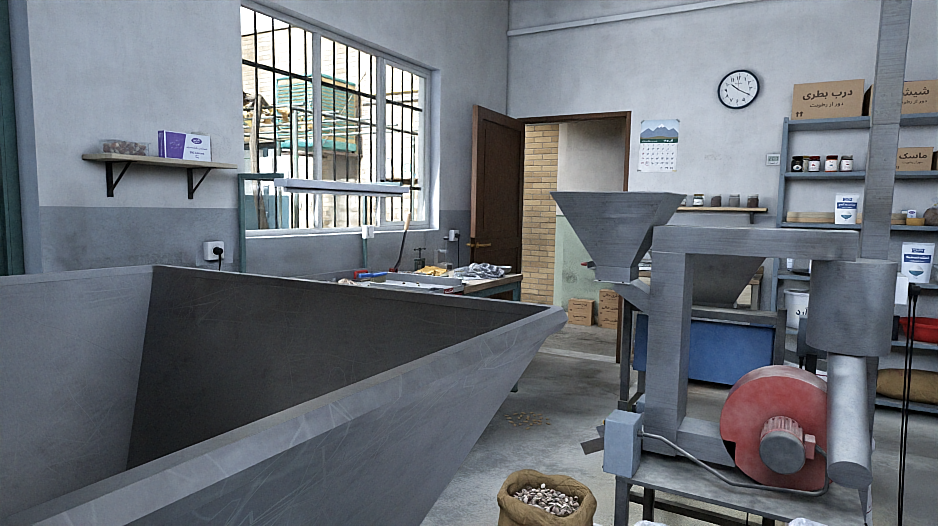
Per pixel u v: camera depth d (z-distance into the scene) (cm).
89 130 227.4
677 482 175.9
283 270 316.7
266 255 306.0
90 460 21.9
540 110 524.0
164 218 255.9
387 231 401.7
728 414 176.5
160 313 25.5
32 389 21.3
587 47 499.1
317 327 21.3
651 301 183.2
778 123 434.0
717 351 223.1
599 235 187.7
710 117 456.1
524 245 716.3
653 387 184.9
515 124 511.6
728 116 449.9
